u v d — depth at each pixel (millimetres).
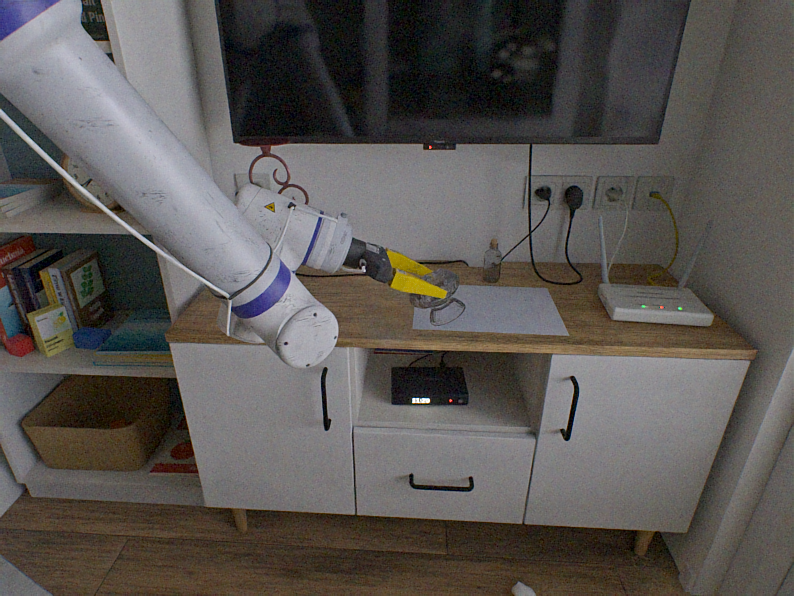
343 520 1294
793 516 904
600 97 983
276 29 972
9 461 1290
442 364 1193
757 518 975
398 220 1244
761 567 966
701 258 1099
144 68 909
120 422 1445
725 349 887
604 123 1003
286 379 987
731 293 992
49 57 438
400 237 1263
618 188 1177
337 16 955
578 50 950
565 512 1088
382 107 1021
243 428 1050
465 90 995
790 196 841
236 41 987
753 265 929
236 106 1040
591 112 996
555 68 967
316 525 1281
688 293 1020
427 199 1216
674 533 1185
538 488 1064
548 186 1173
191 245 576
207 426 1055
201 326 979
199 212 562
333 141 1057
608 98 983
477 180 1187
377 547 1222
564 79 974
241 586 1136
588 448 1007
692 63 1049
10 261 1211
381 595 1114
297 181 1220
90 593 1124
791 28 847
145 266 1343
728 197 1008
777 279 867
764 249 901
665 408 952
